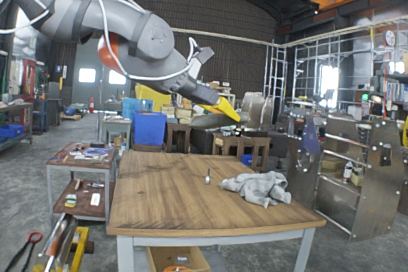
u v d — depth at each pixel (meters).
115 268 1.696
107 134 4.587
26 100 5.408
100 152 2.568
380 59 8.392
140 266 1.423
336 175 2.726
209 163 1.440
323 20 10.748
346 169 2.438
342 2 9.483
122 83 14.097
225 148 4.150
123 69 0.570
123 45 0.544
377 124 2.078
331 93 9.113
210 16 14.512
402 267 1.708
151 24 0.534
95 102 13.920
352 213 2.991
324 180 2.818
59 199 2.300
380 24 8.193
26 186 2.822
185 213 0.789
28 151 4.388
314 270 1.830
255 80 15.626
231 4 14.779
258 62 15.533
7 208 2.172
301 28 12.670
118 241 0.671
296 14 13.813
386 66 6.662
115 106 6.511
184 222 0.728
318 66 12.162
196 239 0.724
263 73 15.706
